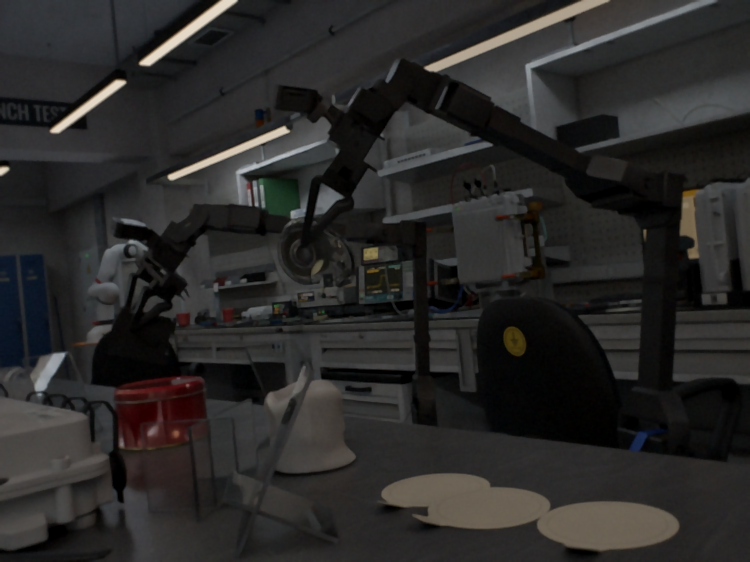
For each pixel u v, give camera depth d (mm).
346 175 781
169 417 829
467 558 416
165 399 826
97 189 7774
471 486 553
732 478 514
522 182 3568
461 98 775
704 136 2847
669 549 401
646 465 567
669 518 445
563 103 3241
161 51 4063
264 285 5469
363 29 4263
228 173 5889
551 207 3448
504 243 2744
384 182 4352
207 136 5813
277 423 647
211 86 5701
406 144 4181
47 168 9018
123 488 589
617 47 2918
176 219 6348
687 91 2930
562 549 416
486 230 2809
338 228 1184
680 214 863
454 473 599
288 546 465
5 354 8249
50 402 720
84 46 5679
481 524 466
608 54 3004
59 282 9120
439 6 3788
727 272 2082
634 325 2281
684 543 407
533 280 2939
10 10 4883
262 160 5017
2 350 8232
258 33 5131
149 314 1147
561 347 1721
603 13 3237
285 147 5236
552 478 557
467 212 2894
